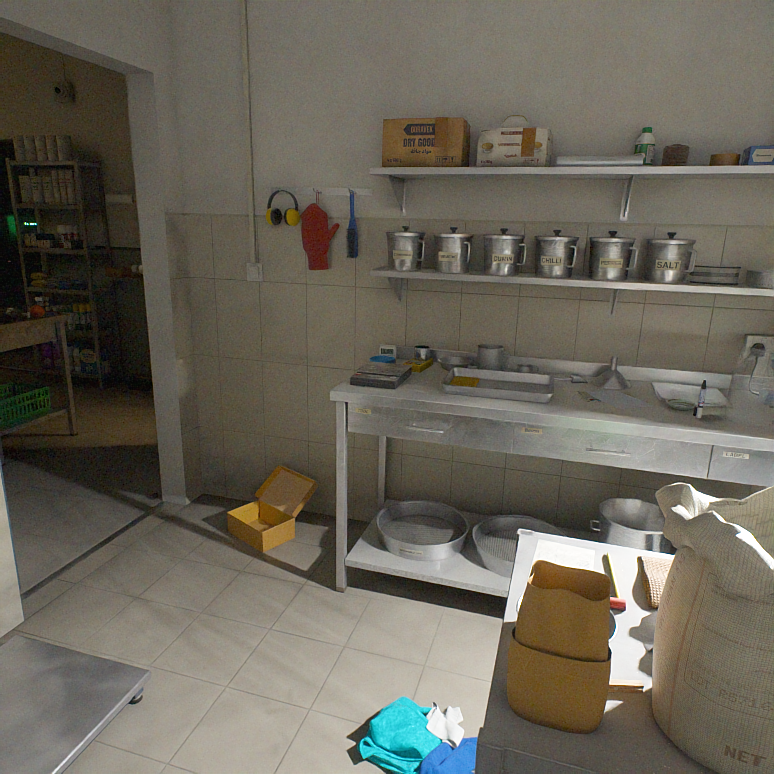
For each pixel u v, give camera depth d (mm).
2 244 7209
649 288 2161
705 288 2108
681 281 2183
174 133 2789
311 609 2352
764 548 742
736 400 2216
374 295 2729
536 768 695
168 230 2814
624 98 2245
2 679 1853
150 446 3973
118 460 3735
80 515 3045
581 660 703
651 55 2187
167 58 2696
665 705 704
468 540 2582
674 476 2535
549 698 714
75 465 3646
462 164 2282
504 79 2349
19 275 6707
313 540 2857
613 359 2352
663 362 2435
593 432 1999
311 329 2867
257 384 3033
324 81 2557
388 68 2467
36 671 1887
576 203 2383
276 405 3031
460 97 2413
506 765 706
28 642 2013
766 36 2076
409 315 2704
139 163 2750
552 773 690
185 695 1919
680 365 2419
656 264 2185
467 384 2319
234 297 2947
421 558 2414
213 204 2856
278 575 2571
